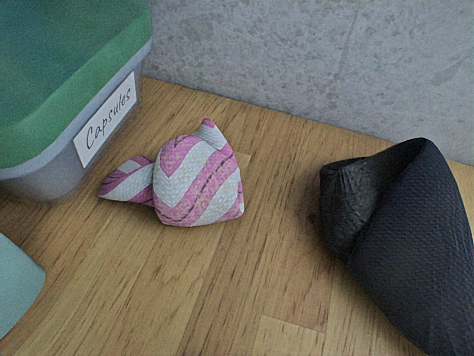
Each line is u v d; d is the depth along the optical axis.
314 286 0.192
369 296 0.178
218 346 0.165
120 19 0.202
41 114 0.140
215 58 0.274
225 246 0.203
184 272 0.190
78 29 0.190
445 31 0.199
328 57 0.242
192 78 0.301
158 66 0.301
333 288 0.192
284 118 0.292
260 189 0.236
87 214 0.208
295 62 0.254
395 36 0.211
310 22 0.224
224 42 0.259
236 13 0.235
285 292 0.188
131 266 0.189
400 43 0.214
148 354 0.158
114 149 0.247
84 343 0.158
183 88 0.306
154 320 0.170
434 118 0.254
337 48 0.234
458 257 0.156
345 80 0.254
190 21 0.252
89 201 0.215
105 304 0.172
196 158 0.187
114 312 0.170
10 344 0.158
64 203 0.211
